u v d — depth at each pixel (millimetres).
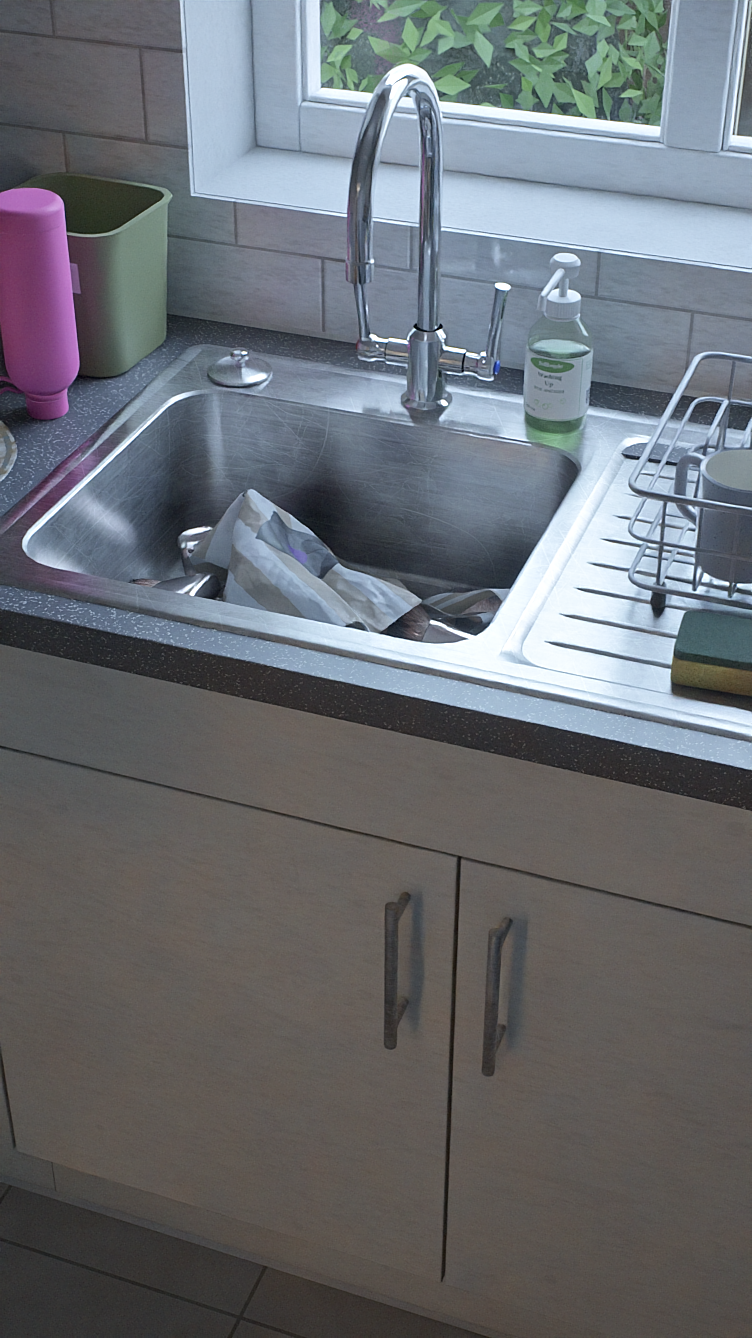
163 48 1868
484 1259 1824
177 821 1642
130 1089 1878
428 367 1802
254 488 1909
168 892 1697
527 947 1574
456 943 1614
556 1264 1788
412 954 1628
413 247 1889
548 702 1414
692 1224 1688
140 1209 2100
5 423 1806
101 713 1603
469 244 1865
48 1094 1933
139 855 1684
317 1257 2030
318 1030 1727
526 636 1498
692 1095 1599
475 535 1843
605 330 1863
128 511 1795
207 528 1830
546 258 1844
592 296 1848
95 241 1797
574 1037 1612
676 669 1430
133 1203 2098
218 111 1968
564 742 1390
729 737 1377
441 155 1695
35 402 1802
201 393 1866
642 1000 1560
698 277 1798
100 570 1758
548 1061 1640
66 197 1950
